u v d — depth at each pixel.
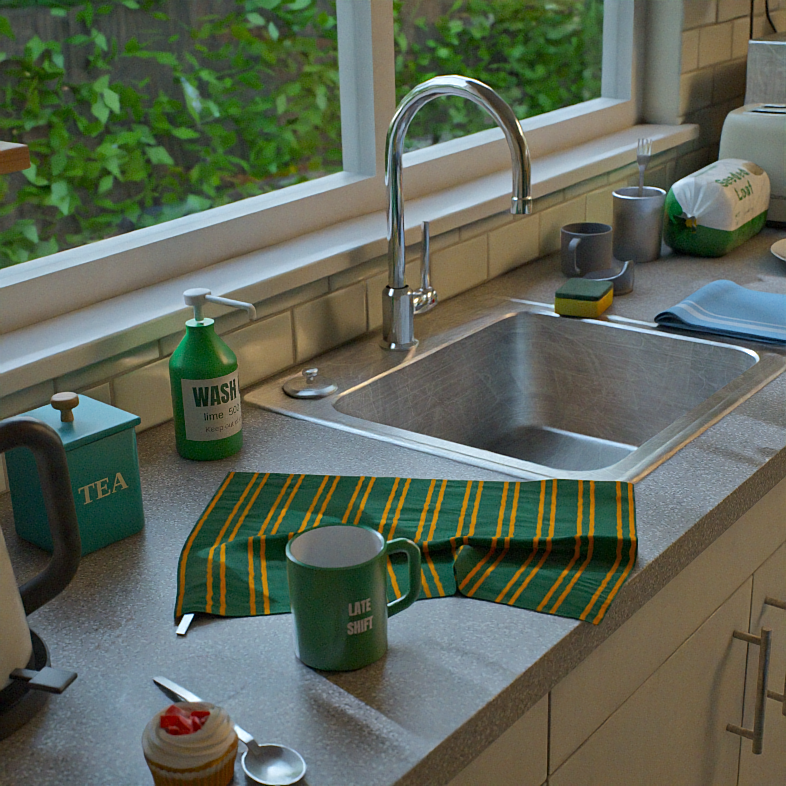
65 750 0.971
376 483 1.383
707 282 2.029
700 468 1.397
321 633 1.044
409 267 1.889
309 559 1.092
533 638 1.095
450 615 1.133
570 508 1.315
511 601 1.149
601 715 1.288
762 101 2.483
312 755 0.956
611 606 1.159
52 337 1.417
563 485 1.357
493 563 1.214
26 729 0.996
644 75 2.506
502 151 2.165
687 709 1.475
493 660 1.066
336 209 1.853
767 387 1.610
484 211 1.962
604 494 1.335
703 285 2.015
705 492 1.343
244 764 0.936
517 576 1.190
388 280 1.754
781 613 1.680
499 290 2.022
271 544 1.239
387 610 1.074
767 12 2.561
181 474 1.422
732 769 1.643
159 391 1.538
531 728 1.170
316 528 1.088
